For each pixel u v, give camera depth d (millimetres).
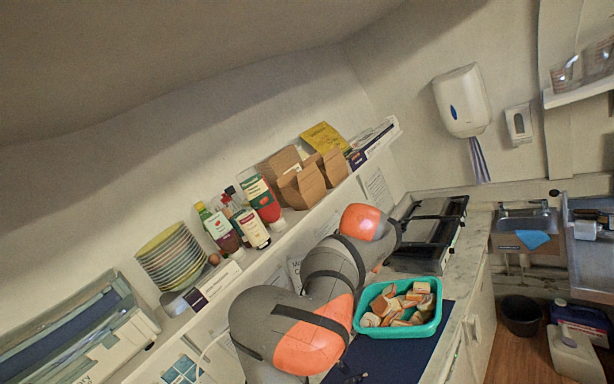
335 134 1190
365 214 675
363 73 1521
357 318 1125
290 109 1196
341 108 1434
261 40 836
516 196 1262
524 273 1513
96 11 353
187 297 617
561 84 789
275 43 947
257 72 1082
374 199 1575
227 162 984
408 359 938
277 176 951
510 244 1267
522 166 1195
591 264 880
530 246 1152
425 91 1340
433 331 939
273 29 784
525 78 989
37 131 555
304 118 1250
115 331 492
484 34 992
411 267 1332
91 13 353
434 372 833
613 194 1003
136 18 394
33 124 526
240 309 419
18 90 430
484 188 1379
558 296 1441
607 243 926
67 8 337
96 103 571
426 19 1098
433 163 1577
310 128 1161
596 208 1079
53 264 597
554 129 994
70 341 497
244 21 620
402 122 1558
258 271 1049
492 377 1361
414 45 1216
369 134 1293
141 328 531
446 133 1404
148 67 567
